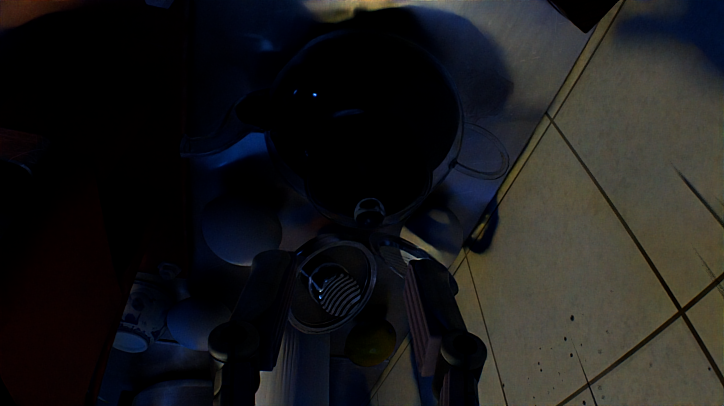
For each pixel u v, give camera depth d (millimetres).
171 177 338
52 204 183
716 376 183
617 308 256
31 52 252
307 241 396
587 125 319
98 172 225
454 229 378
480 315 421
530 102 351
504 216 414
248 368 83
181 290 460
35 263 164
